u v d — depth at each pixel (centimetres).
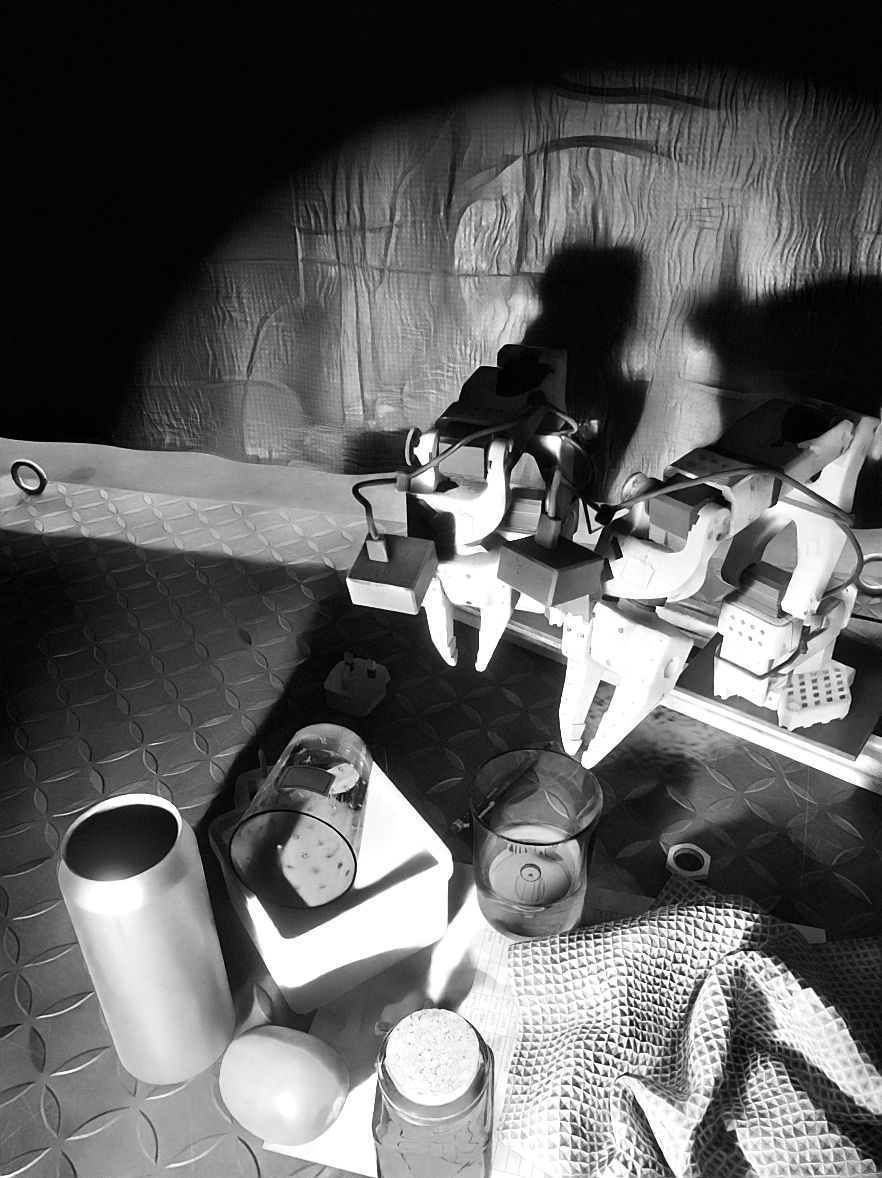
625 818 69.5
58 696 81.8
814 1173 45.7
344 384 94.5
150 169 89.2
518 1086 52.0
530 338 88.3
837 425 59.8
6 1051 54.6
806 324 81.0
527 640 86.4
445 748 75.9
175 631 89.9
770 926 57.1
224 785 72.6
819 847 67.0
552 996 55.7
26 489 114.1
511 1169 49.0
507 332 88.2
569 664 58.5
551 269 84.5
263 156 85.8
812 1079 51.0
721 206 78.2
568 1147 47.9
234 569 99.4
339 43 79.0
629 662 54.6
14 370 103.2
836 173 74.9
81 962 59.5
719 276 81.1
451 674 84.0
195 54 81.7
